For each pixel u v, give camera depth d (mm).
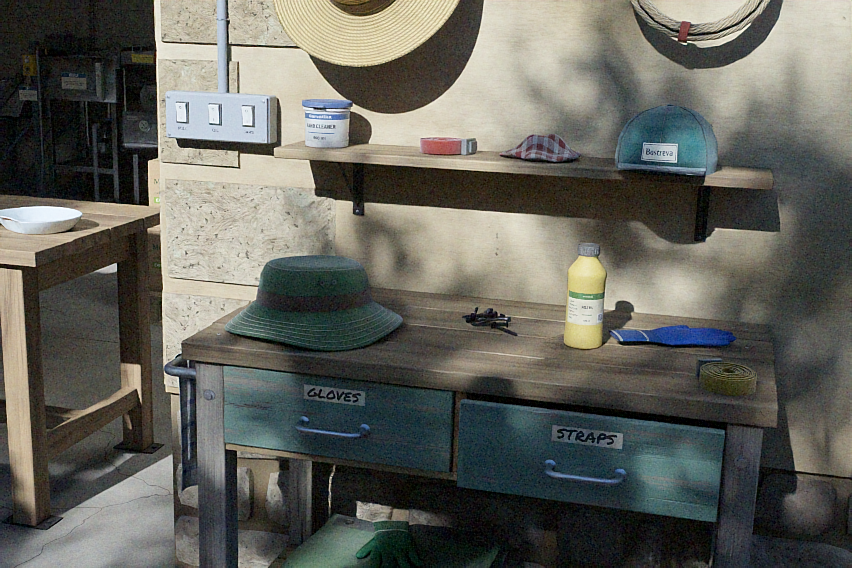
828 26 2037
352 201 2359
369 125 2313
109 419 3488
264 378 1930
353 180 2338
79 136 8632
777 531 2293
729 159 2133
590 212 2228
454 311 2193
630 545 2387
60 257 3000
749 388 1749
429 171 2298
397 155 2132
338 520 2402
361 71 2292
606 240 2231
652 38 2123
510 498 2415
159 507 3282
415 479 2488
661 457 1719
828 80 2056
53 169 8199
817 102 2069
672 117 1970
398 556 2203
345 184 2355
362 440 1906
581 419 1740
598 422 1734
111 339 4928
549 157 2084
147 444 3710
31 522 3128
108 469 3541
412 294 2316
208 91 2380
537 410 1759
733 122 2117
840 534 2260
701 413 1726
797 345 2176
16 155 8866
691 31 2019
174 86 2399
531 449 1774
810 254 2132
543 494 1785
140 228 3403
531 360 1893
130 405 3607
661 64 2129
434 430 1866
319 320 1937
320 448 1931
